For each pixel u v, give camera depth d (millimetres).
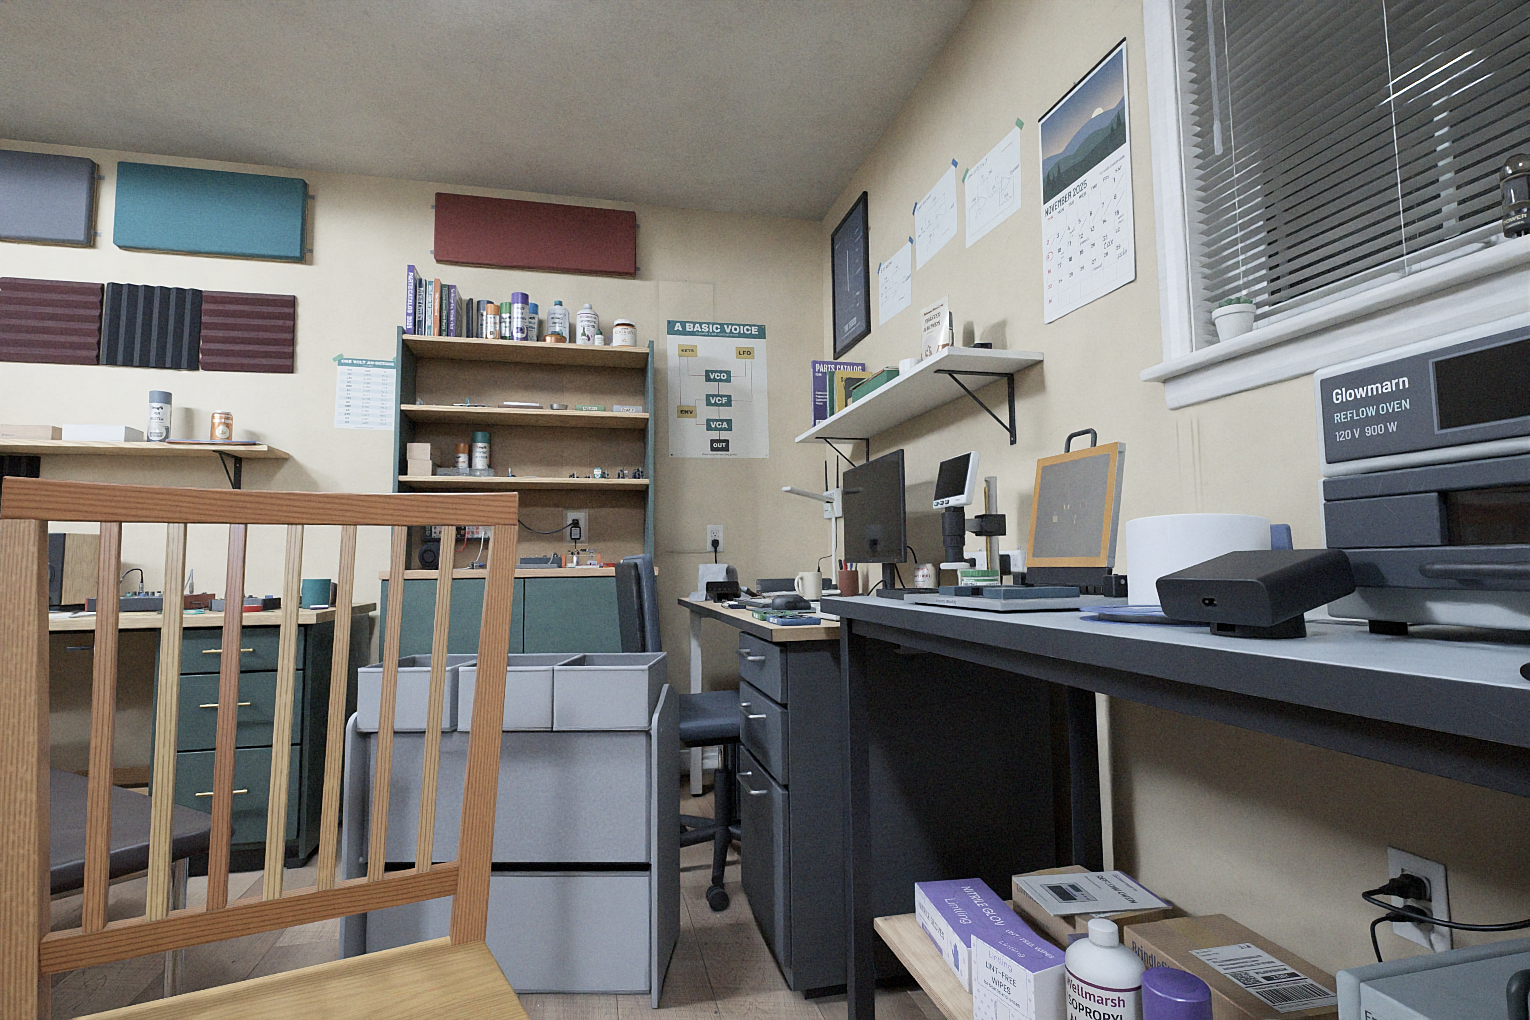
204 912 746
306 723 2217
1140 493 1475
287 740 822
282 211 2891
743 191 3187
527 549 3030
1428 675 413
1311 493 1129
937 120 2338
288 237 2888
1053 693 1742
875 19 2188
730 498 3266
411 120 2653
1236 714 580
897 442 2619
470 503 964
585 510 3117
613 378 3168
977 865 1586
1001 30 1981
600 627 2701
